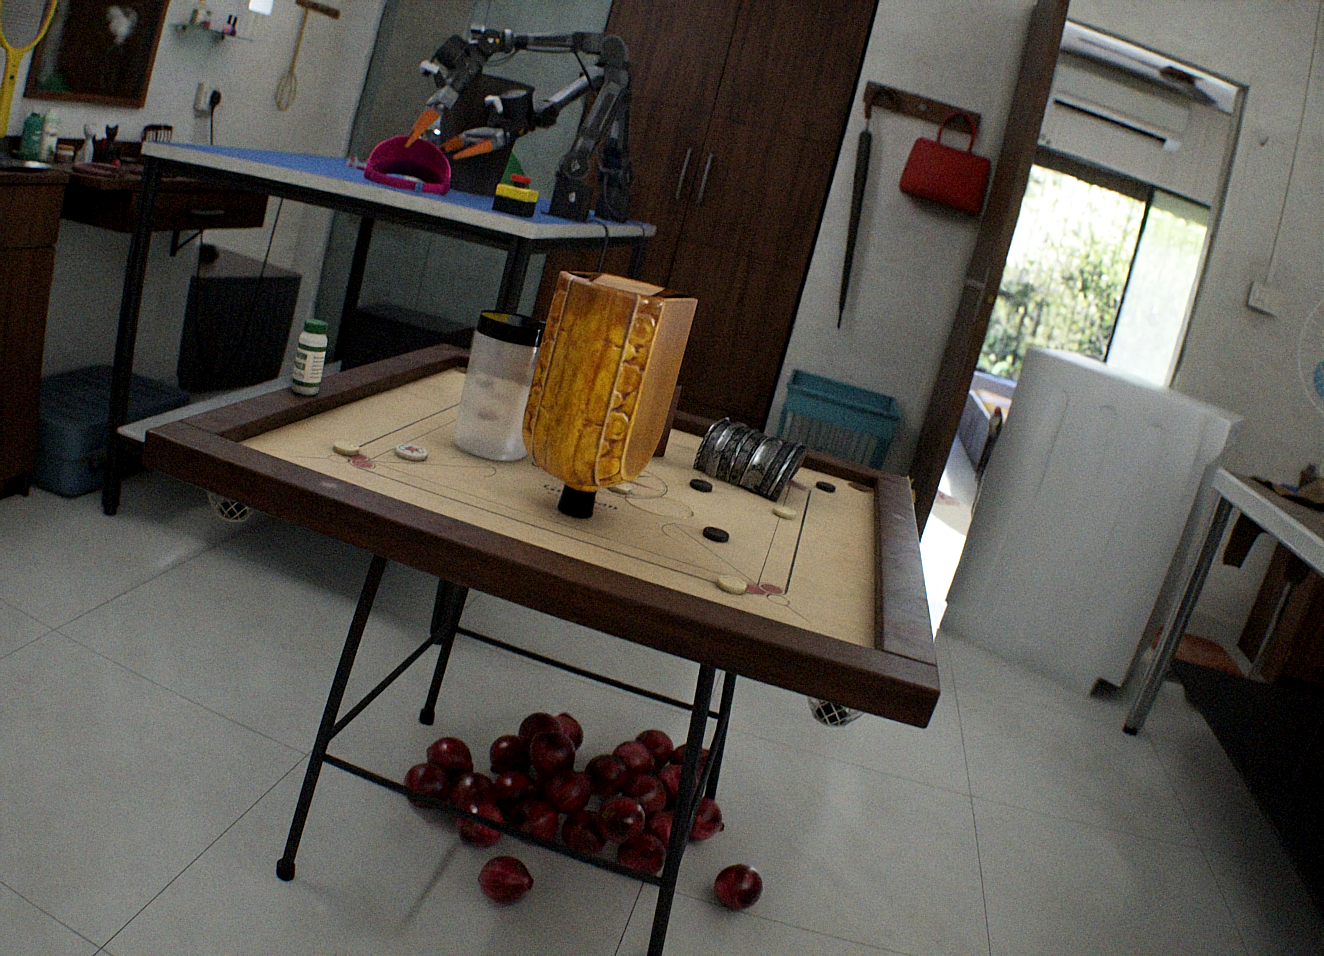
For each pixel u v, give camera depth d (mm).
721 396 3720
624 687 1694
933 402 3417
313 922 1230
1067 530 2731
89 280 2562
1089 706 2638
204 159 1969
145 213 2031
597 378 1048
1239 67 3100
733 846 1683
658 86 3527
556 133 3653
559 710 1996
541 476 1289
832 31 3368
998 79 3308
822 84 3417
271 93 4901
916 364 3580
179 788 1402
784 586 1128
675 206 3609
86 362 2657
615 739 1943
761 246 3581
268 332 3503
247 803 1429
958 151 3309
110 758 1403
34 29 1892
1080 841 1914
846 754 2099
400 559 973
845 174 3489
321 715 1734
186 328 3151
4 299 1882
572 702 2041
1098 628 2681
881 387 3621
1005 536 2845
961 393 2698
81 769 1348
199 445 1008
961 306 3341
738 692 2270
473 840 1471
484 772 1716
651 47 3501
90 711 1496
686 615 931
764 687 2326
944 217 3453
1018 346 11510
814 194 3506
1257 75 3090
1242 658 3378
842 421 3278
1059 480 2736
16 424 2036
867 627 1068
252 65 4634
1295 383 3296
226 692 1702
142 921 1107
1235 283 3275
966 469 5451
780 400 3702
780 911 1528
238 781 1473
